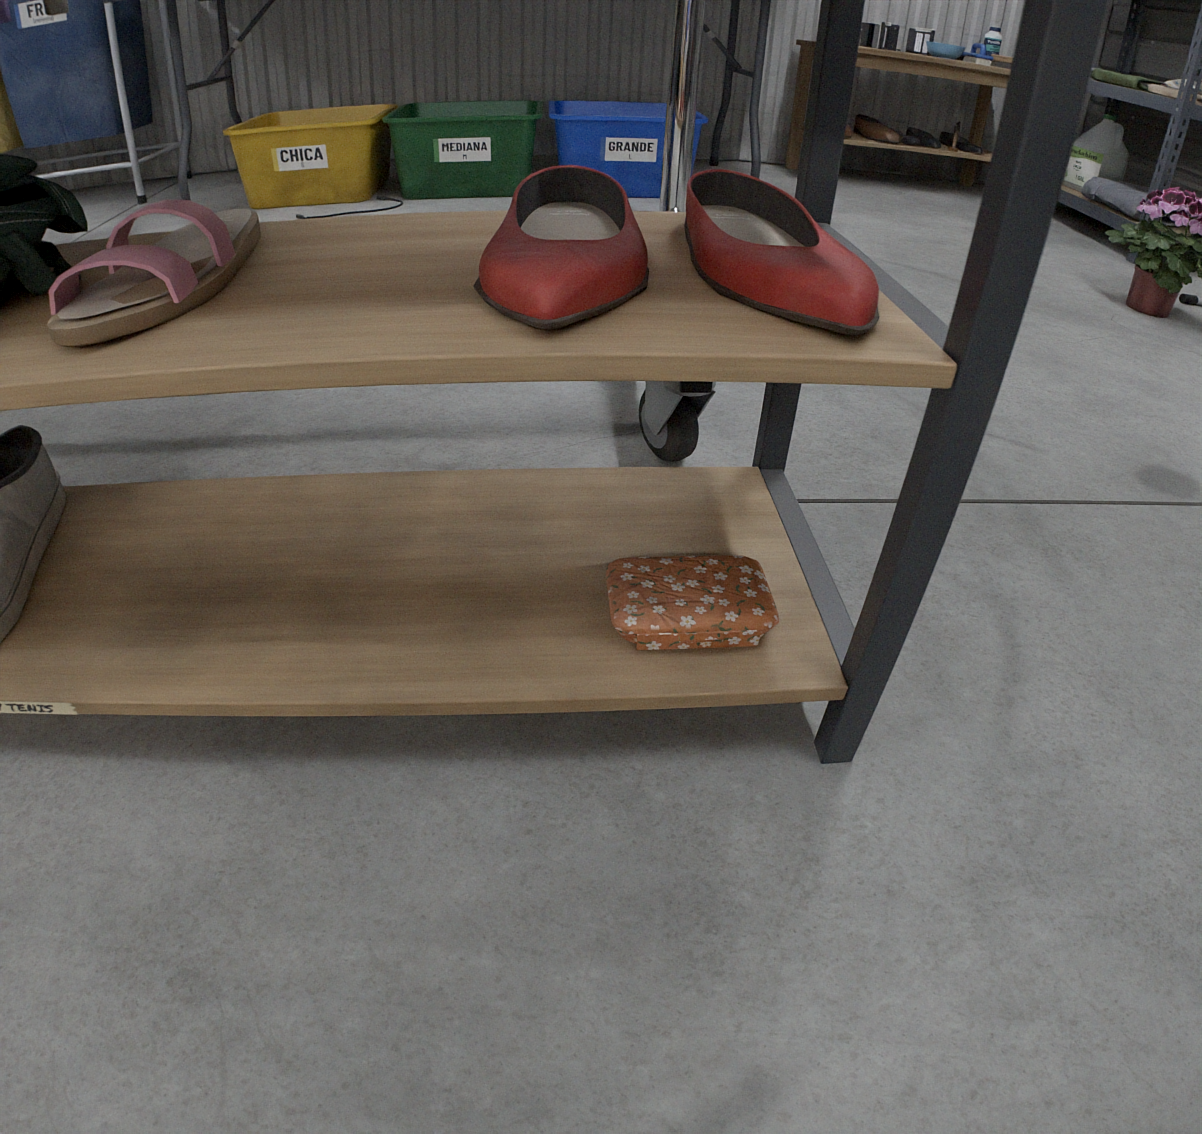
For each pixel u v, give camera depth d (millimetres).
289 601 591
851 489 927
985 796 591
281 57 2217
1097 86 1974
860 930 501
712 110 2514
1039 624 754
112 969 437
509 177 1990
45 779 550
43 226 413
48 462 648
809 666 563
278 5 2091
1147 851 546
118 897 480
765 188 533
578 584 622
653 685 543
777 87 2468
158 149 2371
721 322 400
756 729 640
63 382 337
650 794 587
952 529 874
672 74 786
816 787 596
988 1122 391
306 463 924
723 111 2353
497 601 602
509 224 443
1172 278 1506
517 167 1970
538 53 2319
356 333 375
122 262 362
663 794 587
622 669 554
